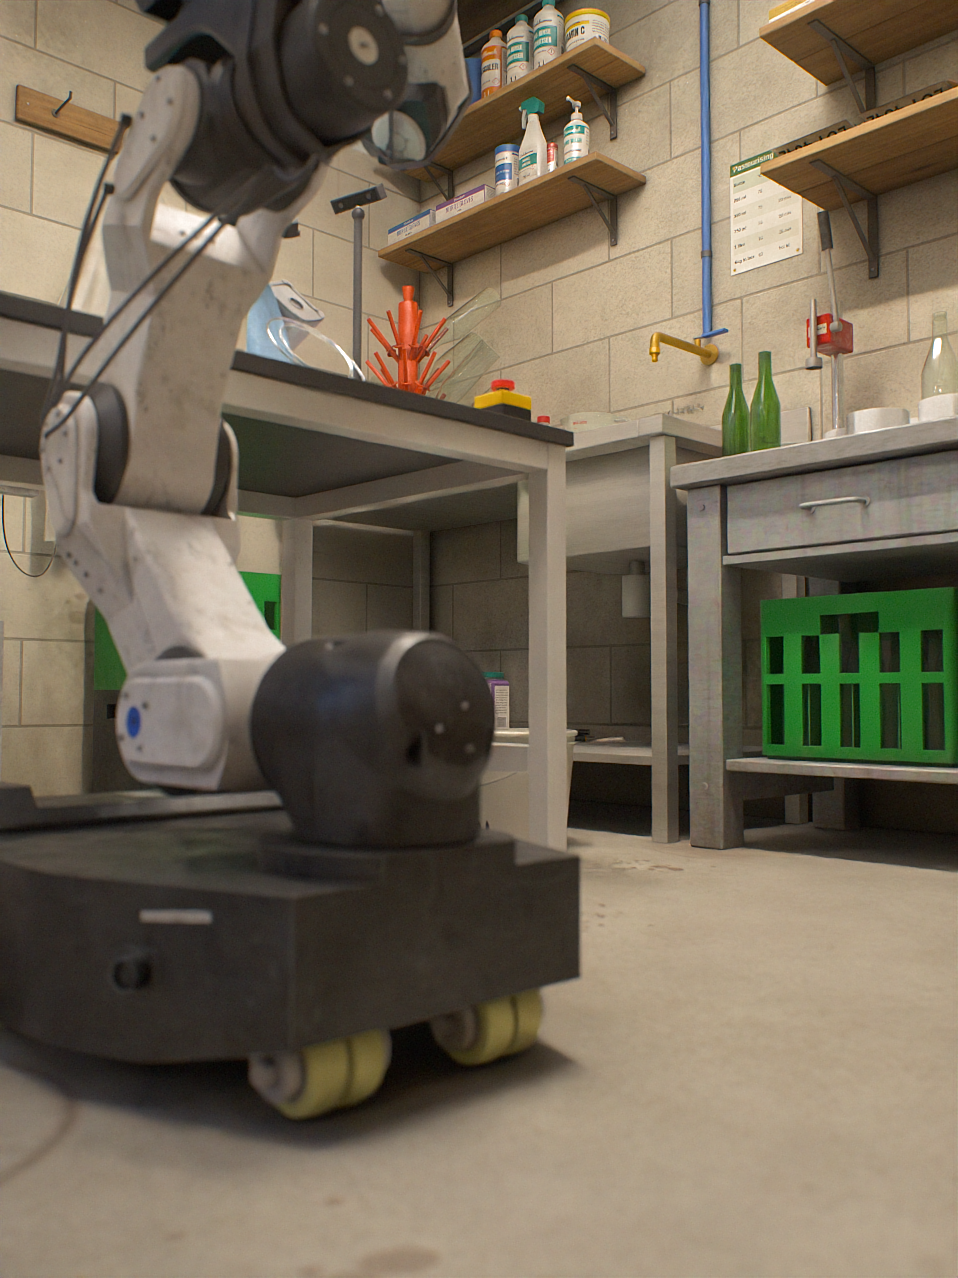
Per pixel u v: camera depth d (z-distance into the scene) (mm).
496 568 3581
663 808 2347
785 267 2857
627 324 3226
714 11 3046
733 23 3000
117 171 1131
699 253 3052
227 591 1161
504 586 3551
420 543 3752
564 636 1866
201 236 1194
